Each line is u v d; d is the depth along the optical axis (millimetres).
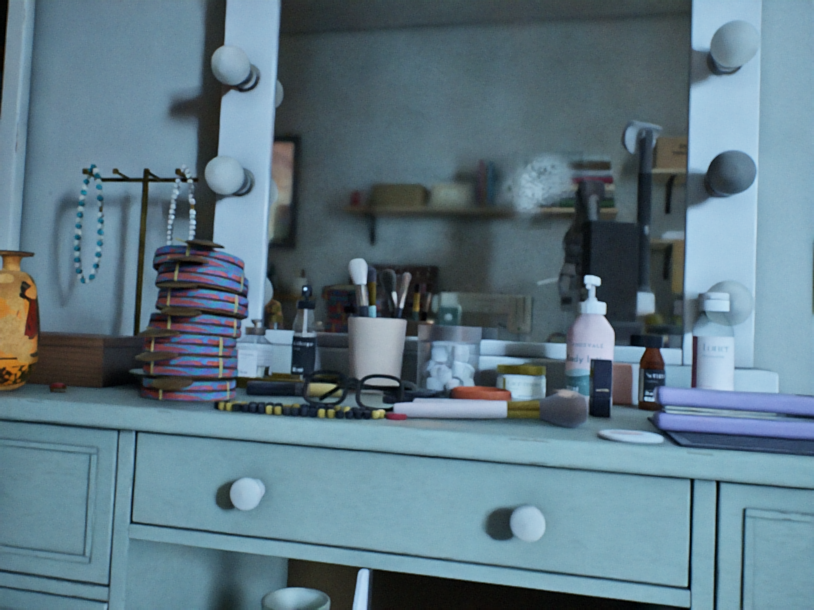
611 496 627
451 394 846
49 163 1337
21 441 761
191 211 1145
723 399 669
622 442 627
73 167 1325
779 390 1038
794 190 1048
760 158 1060
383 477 673
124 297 1287
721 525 606
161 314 796
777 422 660
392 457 672
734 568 602
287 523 692
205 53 1276
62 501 749
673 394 678
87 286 1305
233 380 827
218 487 710
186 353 782
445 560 660
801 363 1033
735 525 603
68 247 1318
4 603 758
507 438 636
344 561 677
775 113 1059
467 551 652
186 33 1287
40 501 755
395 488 670
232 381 822
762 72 1066
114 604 729
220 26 1272
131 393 841
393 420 704
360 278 1008
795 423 657
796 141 1051
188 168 1271
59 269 1320
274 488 697
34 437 760
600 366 812
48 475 754
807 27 1055
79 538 742
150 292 1275
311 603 827
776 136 1057
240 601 992
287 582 1160
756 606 596
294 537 690
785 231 1047
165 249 809
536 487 641
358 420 693
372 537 673
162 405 742
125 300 1286
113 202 1302
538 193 1054
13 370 799
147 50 1303
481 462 654
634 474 624
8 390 815
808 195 1043
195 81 1278
